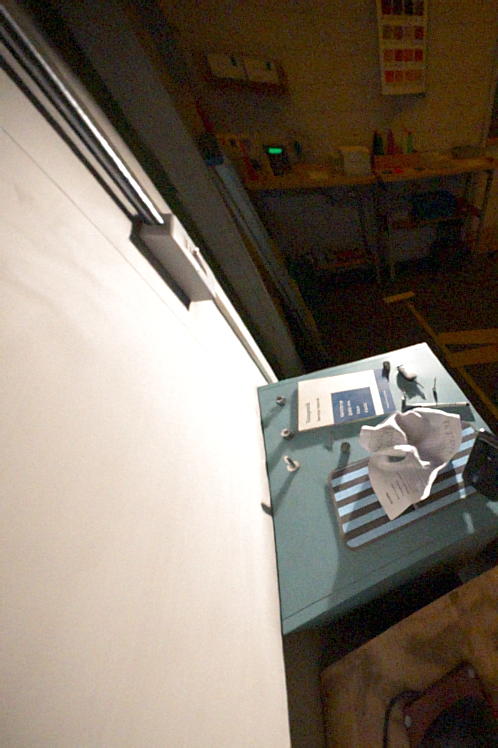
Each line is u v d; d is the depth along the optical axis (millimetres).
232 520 324
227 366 488
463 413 581
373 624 1139
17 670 139
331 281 2967
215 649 242
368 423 560
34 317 200
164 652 199
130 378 252
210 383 396
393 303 2727
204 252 1233
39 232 237
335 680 434
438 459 501
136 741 174
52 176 282
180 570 229
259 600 328
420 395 611
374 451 486
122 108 989
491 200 3188
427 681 434
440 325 2507
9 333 182
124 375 247
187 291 430
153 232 382
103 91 938
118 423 222
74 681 154
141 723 178
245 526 349
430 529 432
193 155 1078
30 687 141
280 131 2228
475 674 422
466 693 410
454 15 2242
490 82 2553
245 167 2208
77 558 167
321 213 2651
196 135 1360
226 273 1358
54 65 362
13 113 280
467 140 2744
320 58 2098
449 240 2963
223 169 1235
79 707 154
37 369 186
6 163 244
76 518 173
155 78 974
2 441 158
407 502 424
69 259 250
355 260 2720
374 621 1161
